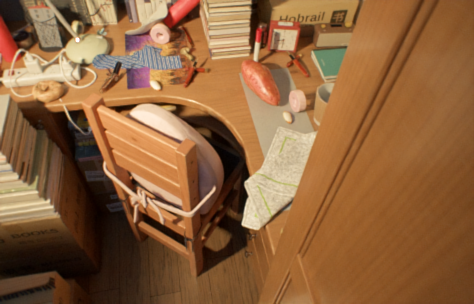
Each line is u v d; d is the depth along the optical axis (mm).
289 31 1314
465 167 235
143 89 1240
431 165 266
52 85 1199
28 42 1336
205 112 1230
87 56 1285
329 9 1367
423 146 272
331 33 1355
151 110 999
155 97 1230
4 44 1239
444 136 250
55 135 1305
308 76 1299
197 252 1436
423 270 291
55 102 1189
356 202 387
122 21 1464
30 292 1143
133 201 1287
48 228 1242
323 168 441
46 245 1332
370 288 382
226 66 1327
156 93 1231
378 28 295
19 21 1438
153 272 1633
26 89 1219
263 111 1198
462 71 228
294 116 1190
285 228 645
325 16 1388
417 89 271
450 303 267
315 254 534
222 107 1204
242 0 1187
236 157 1469
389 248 336
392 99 302
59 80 1235
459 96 233
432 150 263
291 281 683
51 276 1184
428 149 267
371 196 355
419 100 270
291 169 1044
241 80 1284
